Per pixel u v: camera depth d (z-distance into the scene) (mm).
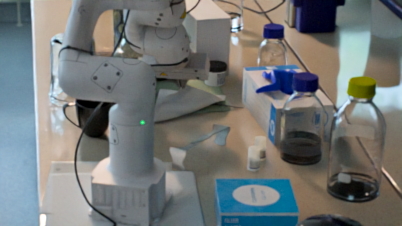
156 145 2215
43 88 2514
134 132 1861
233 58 2750
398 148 2229
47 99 2447
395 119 2380
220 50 2592
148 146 1886
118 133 1868
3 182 4081
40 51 2767
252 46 2846
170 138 2251
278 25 2550
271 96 2258
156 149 2196
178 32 2153
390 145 2243
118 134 1869
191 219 1907
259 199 1847
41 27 2961
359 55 2794
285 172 2105
